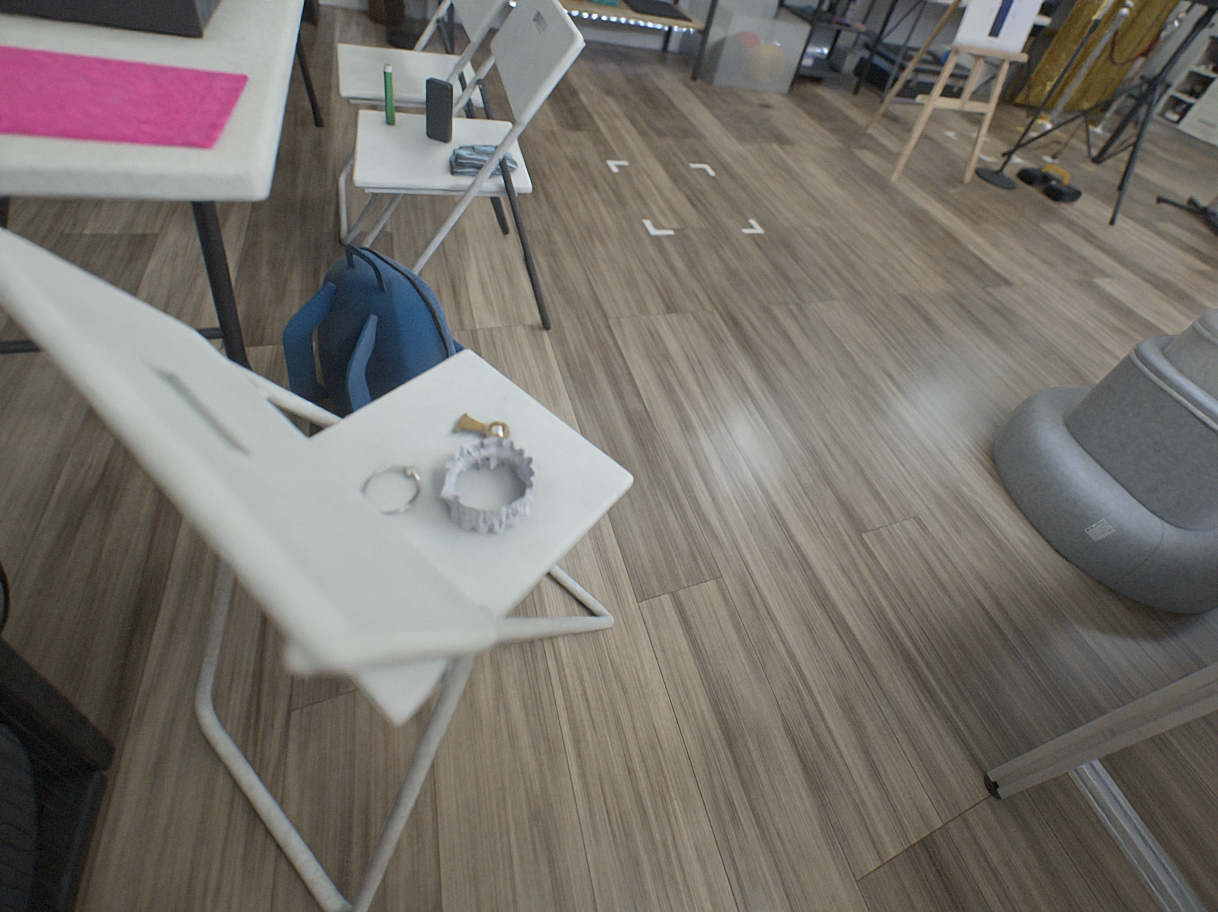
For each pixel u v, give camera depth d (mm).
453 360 841
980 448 1619
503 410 793
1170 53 5951
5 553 916
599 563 1116
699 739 932
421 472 695
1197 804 1043
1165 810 1023
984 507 1455
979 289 2346
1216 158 5352
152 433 312
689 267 1976
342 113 2232
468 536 648
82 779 687
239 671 866
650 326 1692
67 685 817
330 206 1772
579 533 685
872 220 2614
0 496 974
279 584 270
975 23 2717
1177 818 1018
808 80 4205
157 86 655
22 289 364
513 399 811
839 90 4194
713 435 1431
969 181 3281
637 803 854
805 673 1048
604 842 814
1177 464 1265
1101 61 5007
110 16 732
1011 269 2561
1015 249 2740
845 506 1357
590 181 2277
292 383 1094
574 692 942
